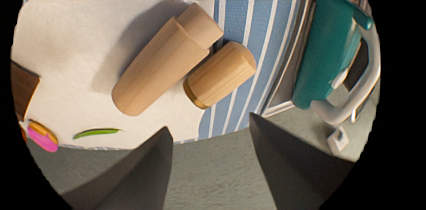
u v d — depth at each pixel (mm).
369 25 70
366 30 79
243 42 160
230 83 135
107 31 118
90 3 96
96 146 254
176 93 188
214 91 139
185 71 115
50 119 174
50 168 253
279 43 172
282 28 158
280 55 187
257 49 171
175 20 102
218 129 288
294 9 142
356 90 119
